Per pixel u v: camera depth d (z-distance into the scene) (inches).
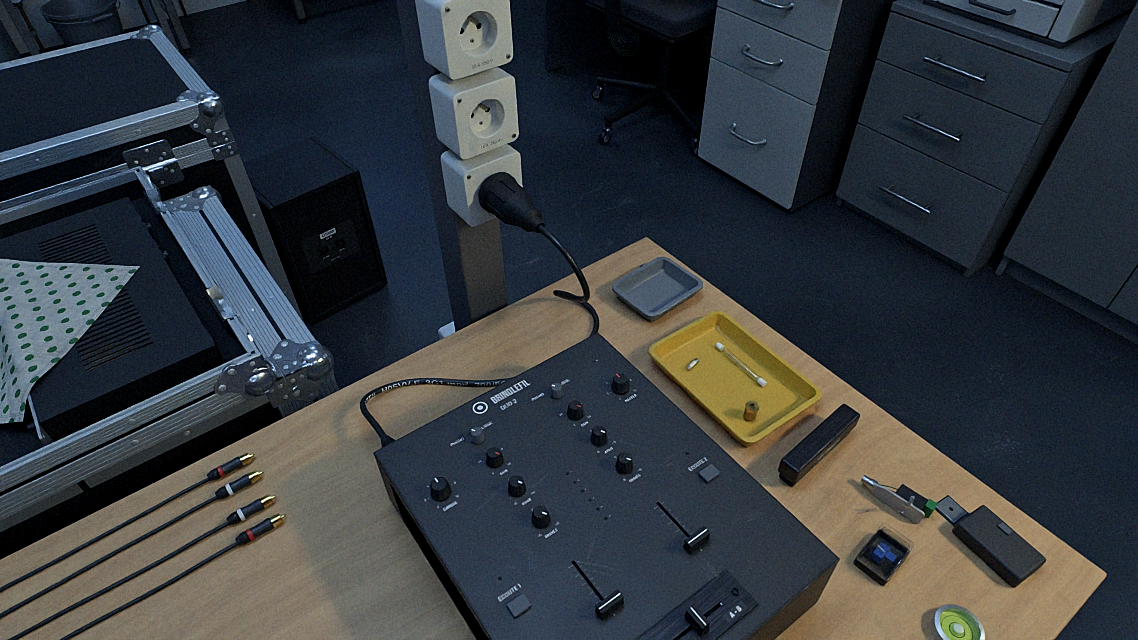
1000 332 75.96
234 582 25.69
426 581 25.63
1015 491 62.05
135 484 34.70
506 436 25.93
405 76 121.37
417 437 25.94
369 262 79.31
